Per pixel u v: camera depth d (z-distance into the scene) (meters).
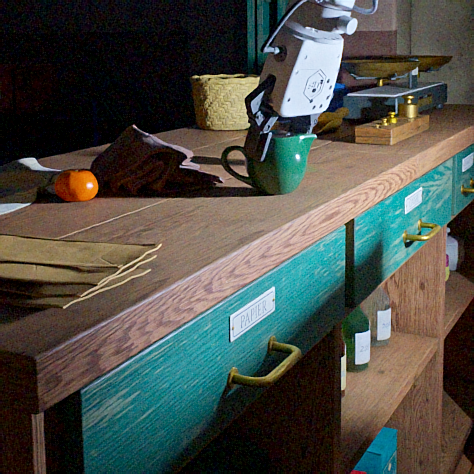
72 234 0.850
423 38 2.407
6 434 0.567
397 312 1.687
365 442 1.252
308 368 1.111
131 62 7.585
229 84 1.660
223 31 7.096
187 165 1.158
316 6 0.937
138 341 0.631
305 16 0.944
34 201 1.011
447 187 1.561
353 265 1.096
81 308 0.618
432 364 1.666
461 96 2.377
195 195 1.035
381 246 1.199
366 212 1.128
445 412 2.084
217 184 1.107
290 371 1.125
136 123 7.648
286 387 1.131
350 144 1.471
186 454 0.715
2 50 8.299
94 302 0.631
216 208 0.958
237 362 0.795
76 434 0.581
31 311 0.613
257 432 1.163
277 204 0.976
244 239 0.815
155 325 0.652
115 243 0.738
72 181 0.990
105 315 0.602
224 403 0.775
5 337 0.561
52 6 7.929
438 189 1.497
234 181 1.127
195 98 1.710
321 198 1.007
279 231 0.859
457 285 1.992
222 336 0.763
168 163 1.059
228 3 7.038
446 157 1.525
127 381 0.627
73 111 7.401
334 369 1.094
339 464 1.133
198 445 0.733
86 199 1.003
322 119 1.667
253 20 2.493
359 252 1.110
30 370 0.527
